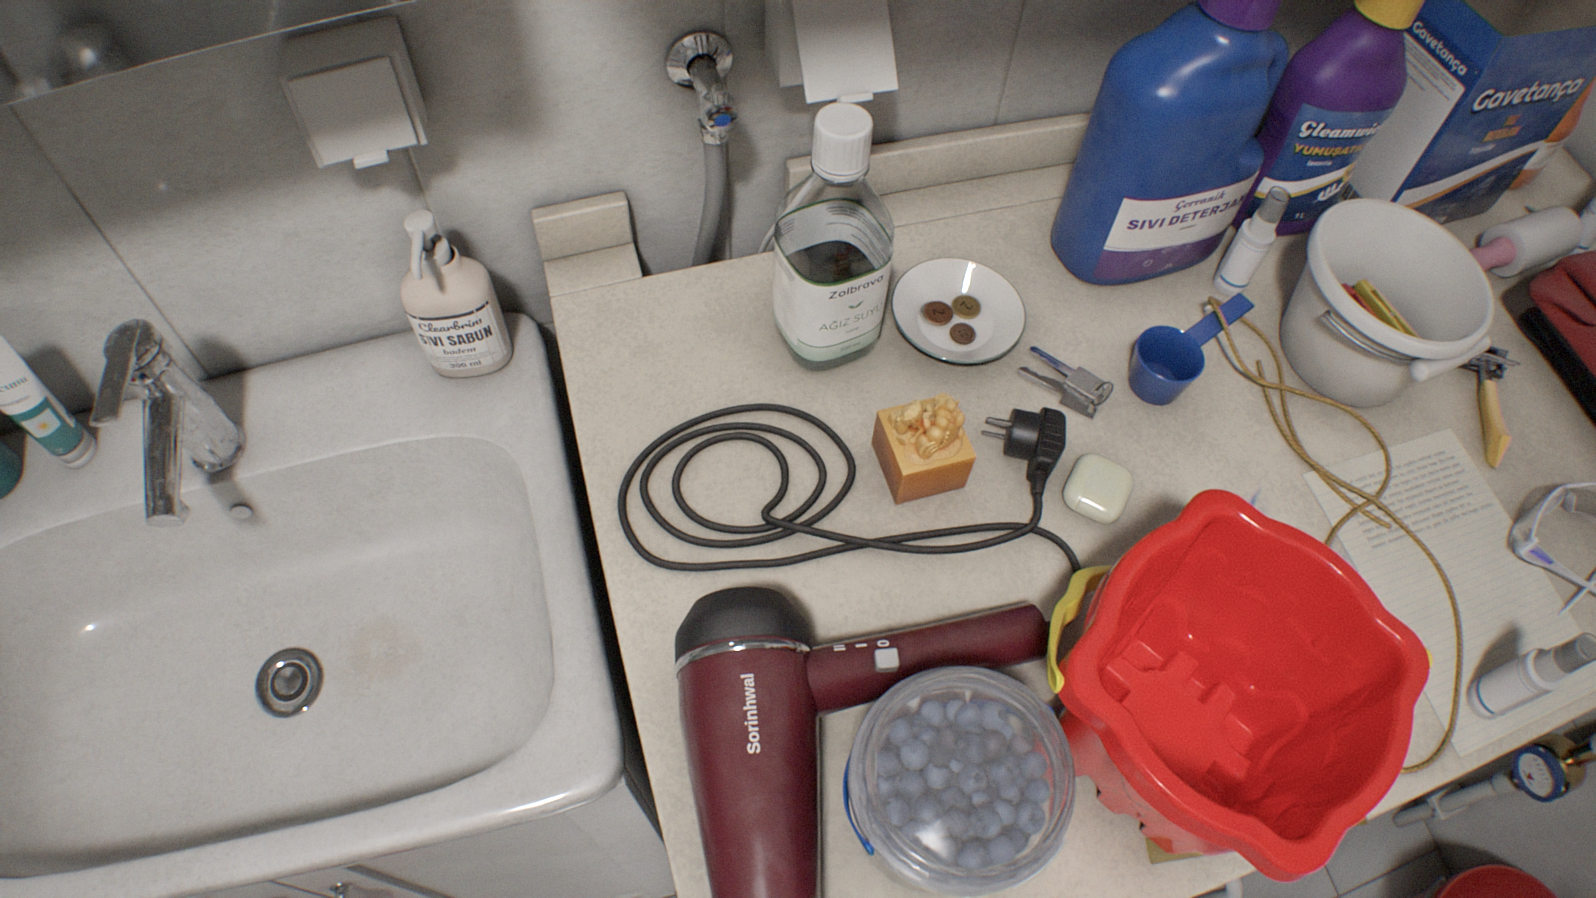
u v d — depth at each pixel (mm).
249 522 800
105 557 774
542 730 650
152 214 647
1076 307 781
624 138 732
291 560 843
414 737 776
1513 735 588
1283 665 539
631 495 680
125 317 718
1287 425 723
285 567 843
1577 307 699
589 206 763
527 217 771
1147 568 490
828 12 616
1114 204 713
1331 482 690
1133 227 728
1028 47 763
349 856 600
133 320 641
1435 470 703
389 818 612
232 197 661
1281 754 532
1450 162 758
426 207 730
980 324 759
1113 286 795
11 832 666
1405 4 623
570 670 672
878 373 741
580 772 634
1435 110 715
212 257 700
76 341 720
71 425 724
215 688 792
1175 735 570
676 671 559
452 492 839
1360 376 694
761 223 858
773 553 658
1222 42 609
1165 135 647
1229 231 836
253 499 778
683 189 796
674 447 698
